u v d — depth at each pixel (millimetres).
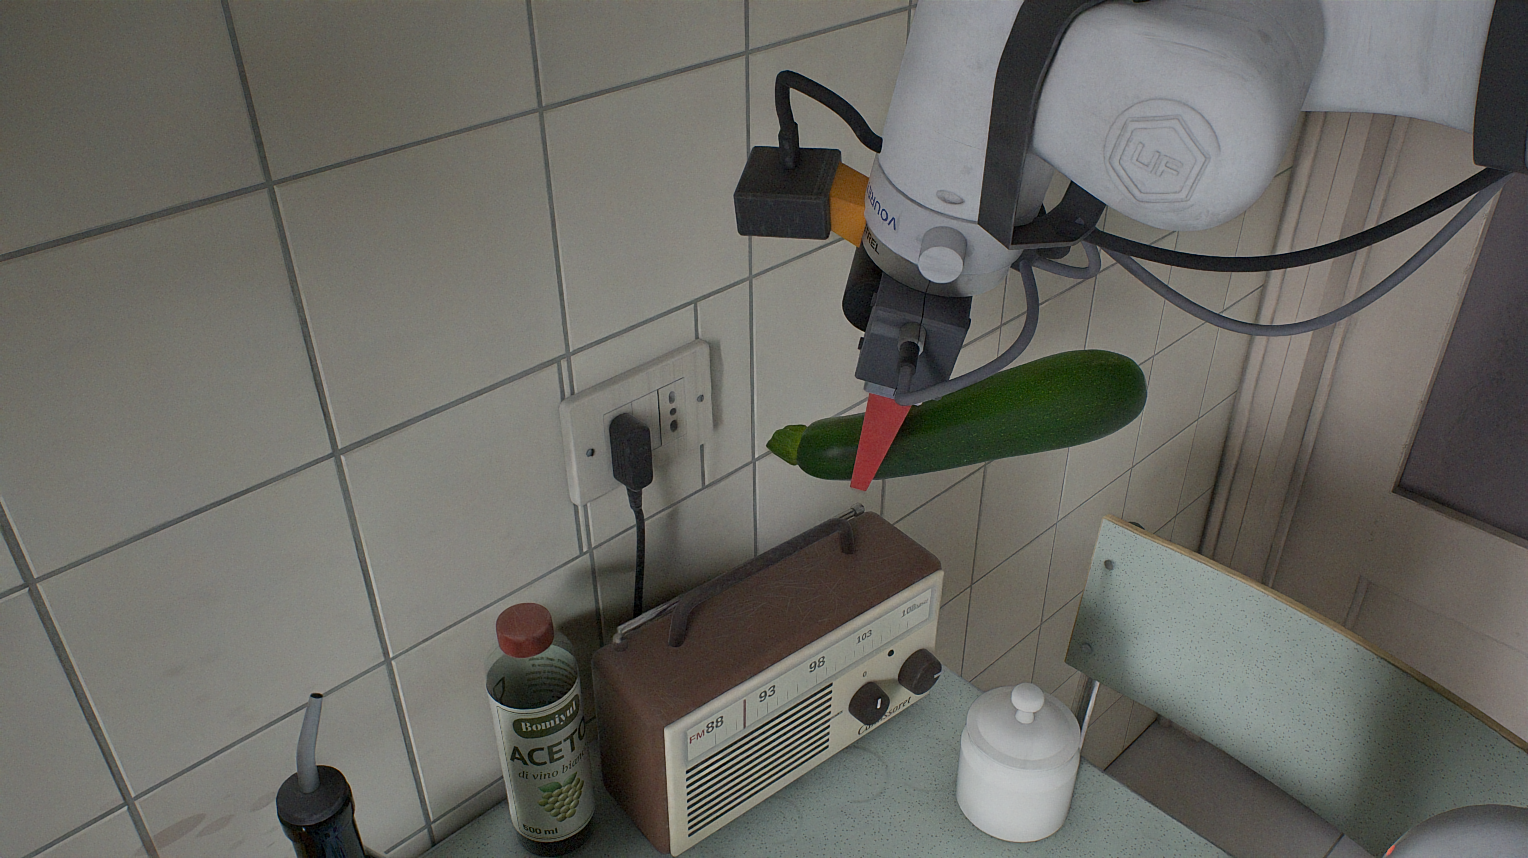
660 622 788
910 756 875
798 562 839
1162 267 1260
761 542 950
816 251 856
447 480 702
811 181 530
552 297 703
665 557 873
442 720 779
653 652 766
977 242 502
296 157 562
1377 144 1356
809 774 861
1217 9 421
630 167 705
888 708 882
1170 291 528
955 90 457
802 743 825
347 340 619
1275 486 1604
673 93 705
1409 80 470
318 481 641
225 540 616
